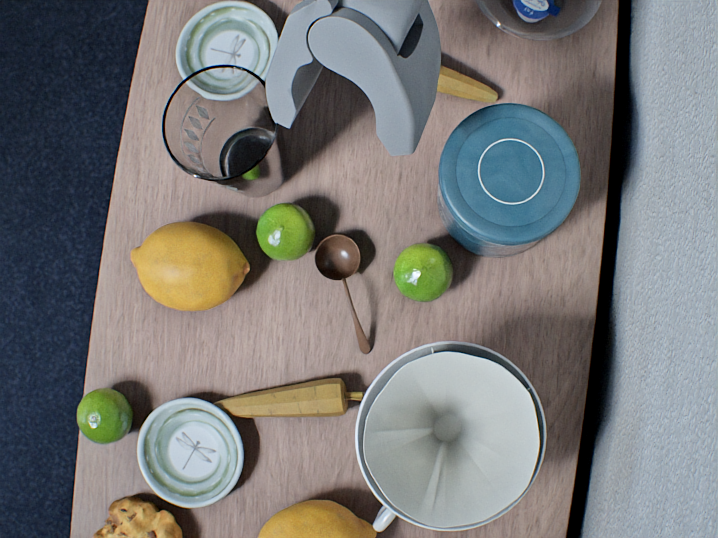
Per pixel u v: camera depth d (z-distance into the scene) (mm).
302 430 724
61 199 1668
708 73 522
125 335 740
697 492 451
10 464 1618
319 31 485
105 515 725
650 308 615
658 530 510
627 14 796
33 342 1641
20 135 1688
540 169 615
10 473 1617
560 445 711
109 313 743
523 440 606
